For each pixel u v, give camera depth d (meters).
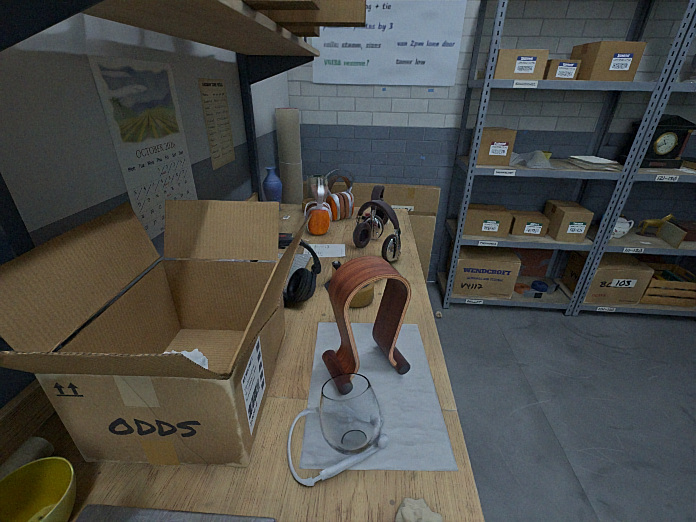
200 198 1.122
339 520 0.453
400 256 1.167
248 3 0.585
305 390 0.646
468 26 1.940
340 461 0.500
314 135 2.286
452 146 2.252
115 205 0.750
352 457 0.501
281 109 1.780
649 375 1.877
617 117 2.098
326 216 1.275
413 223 2.154
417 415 0.601
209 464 0.515
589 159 1.957
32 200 0.565
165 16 0.603
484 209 2.226
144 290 0.651
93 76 0.672
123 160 0.764
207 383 0.430
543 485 1.343
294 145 1.873
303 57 1.330
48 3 0.361
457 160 2.222
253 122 1.463
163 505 0.465
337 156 2.340
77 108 0.642
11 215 0.495
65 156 0.622
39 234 0.580
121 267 0.599
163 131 0.903
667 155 1.990
